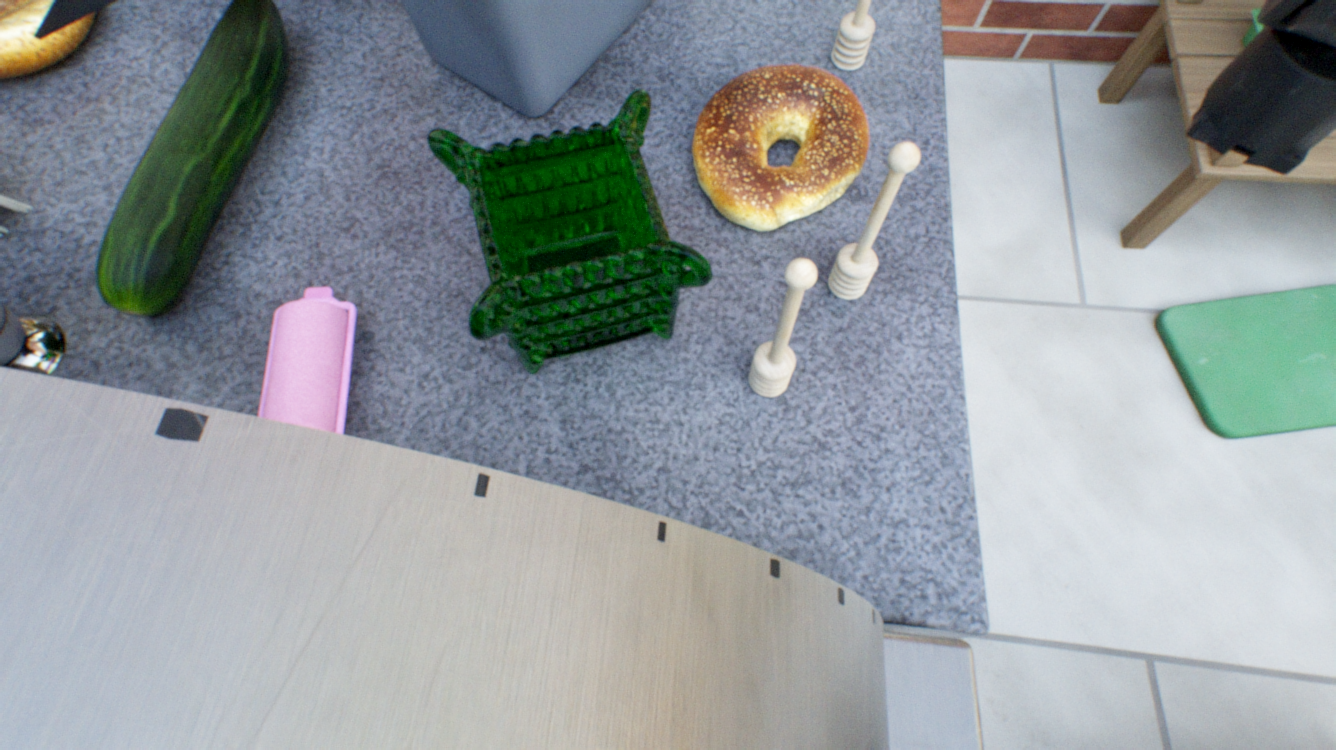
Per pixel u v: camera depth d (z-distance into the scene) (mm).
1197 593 1225
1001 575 1226
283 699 83
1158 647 1191
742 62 468
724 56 470
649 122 448
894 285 405
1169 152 1582
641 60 467
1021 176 1554
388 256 405
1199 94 1329
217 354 380
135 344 381
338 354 360
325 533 89
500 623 99
